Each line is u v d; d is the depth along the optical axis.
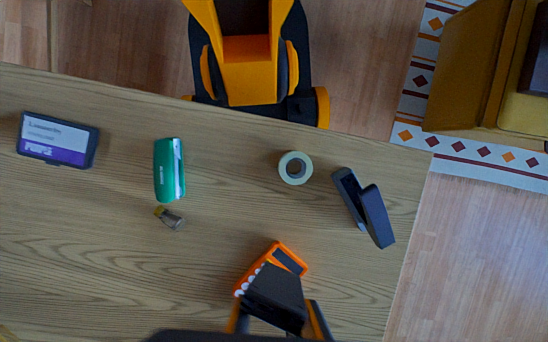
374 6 1.083
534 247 1.313
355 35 1.093
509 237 1.292
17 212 0.376
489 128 0.786
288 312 0.120
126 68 1.038
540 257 1.324
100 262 0.396
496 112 0.759
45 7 0.984
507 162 1.228
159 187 0.336
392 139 1.167
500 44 0.791
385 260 0.436
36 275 0.391
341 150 0.403
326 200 0.412
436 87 1.043
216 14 0.376
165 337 0.082
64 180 0.375
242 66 0.420
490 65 0.813
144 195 0.387
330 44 1.090
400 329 1.316
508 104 0.742
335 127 1.142
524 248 1.309
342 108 1.132
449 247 1.273
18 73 0.351
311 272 0.428
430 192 1.223
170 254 0.404
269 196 0.404
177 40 1.039
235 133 0.386
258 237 0.412
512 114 0.747
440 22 1.110
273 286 0.147
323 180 0.407
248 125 0.386
